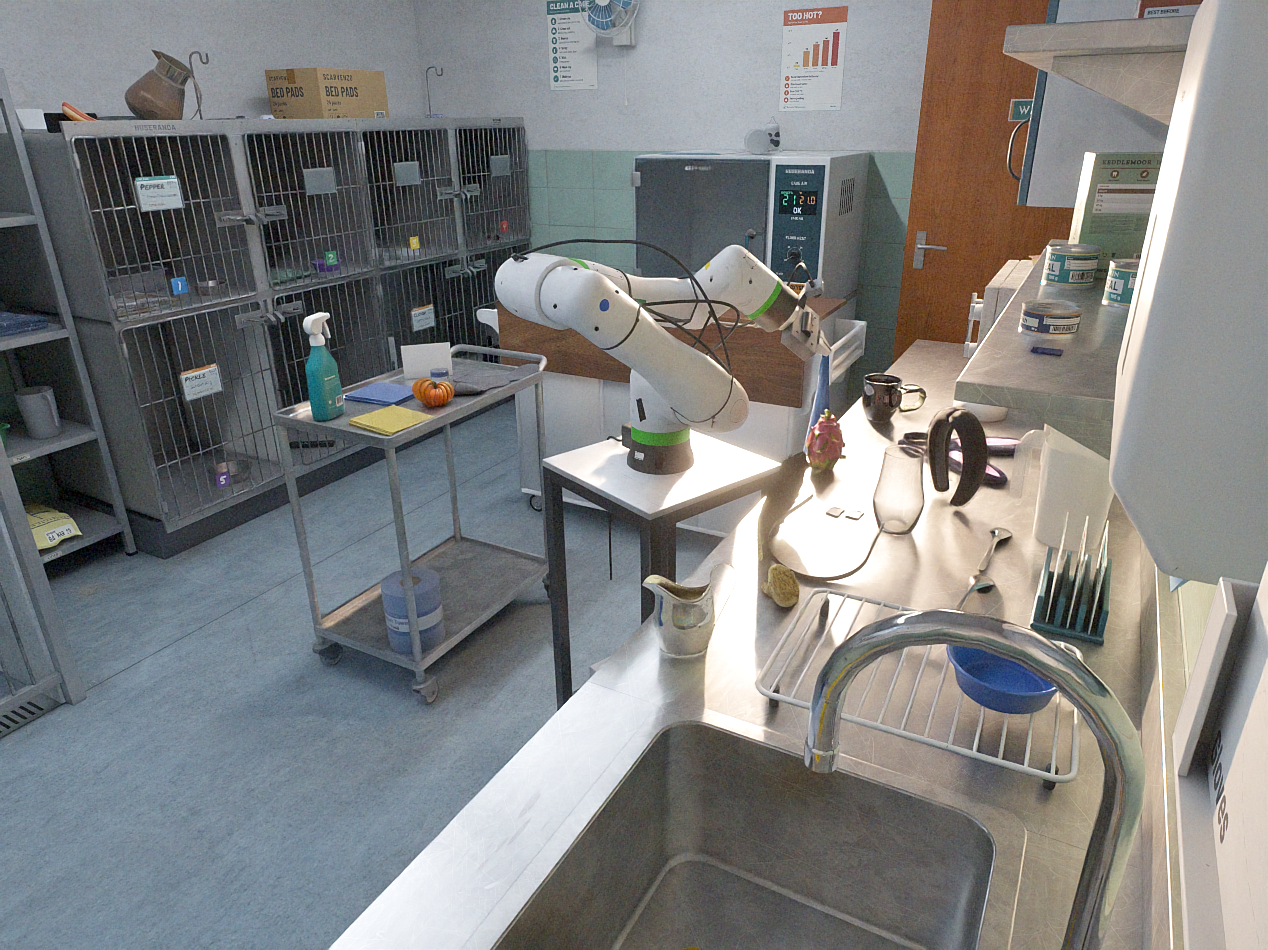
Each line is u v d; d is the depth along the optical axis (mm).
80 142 3301
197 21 3645
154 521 3197
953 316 3730
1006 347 973
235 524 3497
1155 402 471
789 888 991
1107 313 1130
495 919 740
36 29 3126
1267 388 444
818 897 974
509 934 735
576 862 827
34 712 2408
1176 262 445
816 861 959
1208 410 460
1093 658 1085
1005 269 2229
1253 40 398
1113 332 1032
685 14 3989
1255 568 476
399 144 4258
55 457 3382
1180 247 442
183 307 3060
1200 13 532
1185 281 445
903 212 3828
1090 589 1226
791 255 3497
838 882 953
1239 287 434
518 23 4419
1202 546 485
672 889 999
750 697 1021
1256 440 454
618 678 1059
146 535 3247
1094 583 1199
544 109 4521
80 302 2904
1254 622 350
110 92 3389
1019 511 1488
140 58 3467
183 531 3293
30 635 2380
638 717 989
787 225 3480
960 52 3365
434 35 4689
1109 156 1301
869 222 3915
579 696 1027
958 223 3588
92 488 3324
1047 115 1779
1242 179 418
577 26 4266
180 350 3737
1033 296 1241
